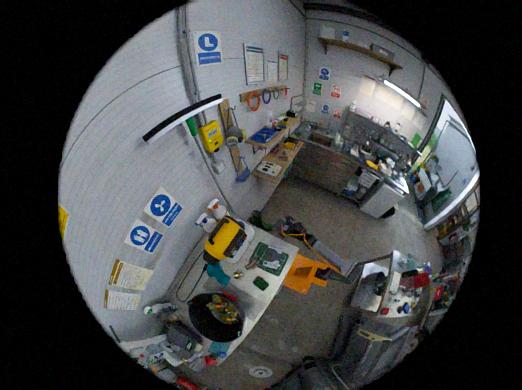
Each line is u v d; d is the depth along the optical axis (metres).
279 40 0.428
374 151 1.450
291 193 2.162
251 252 0.813
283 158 1.219
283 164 1.203
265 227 1.763
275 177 1.084
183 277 0.670
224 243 0.575
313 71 1.032
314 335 0.848
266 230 1.789
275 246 0.802
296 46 0.613
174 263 0.607
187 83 0.274
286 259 0.777
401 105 0.626
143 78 0.107
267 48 0.438
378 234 1.609
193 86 0.316
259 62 0.496
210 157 0.642
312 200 2.070
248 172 0.964
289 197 2.116
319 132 1.742
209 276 0.697
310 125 1.798
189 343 0.276
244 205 1.324
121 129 0.149
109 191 0.174
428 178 1.479
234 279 0.701
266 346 0.787
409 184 2.293
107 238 0.164
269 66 0.590
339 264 0.425
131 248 0.295
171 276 0.588
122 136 0.166
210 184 0.736
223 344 0.379
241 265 0.760
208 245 0.552
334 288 1.246
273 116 1.053
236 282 0.689
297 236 0.628
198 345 0.305
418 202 1.883
